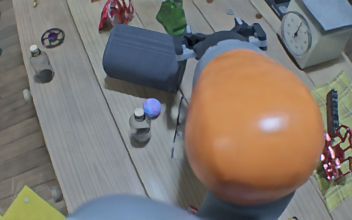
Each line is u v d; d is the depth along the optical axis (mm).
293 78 257
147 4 807
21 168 1335
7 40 1677
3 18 1761
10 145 1383
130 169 601
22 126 1432
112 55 606
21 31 755
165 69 595
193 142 263
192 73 709
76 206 562
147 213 171
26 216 1221
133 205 178
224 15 799
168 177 597
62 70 702
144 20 779
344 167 613
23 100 1498
